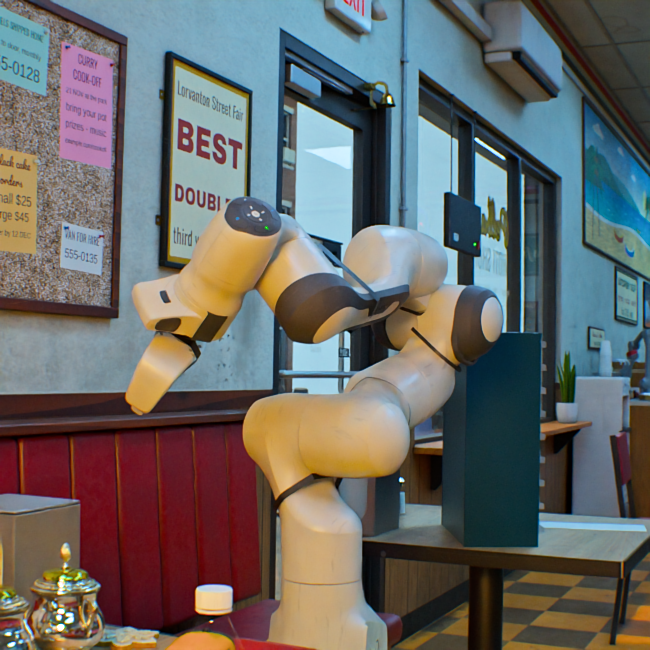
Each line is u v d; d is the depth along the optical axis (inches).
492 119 213.31
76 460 88.04
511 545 80.65
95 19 96.69
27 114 87.48
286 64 136.61
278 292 51.30
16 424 80.23
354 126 157.15
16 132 86.27
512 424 81.10
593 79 310.75
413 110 172.08
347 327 53.75
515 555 77.60
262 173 125.77
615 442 165.66
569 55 280.92
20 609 41.71
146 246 104.19
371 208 161.50
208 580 104.84
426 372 61.53
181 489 101.79
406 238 60.03
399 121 166.35
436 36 182.83
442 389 62.36
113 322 99.26
